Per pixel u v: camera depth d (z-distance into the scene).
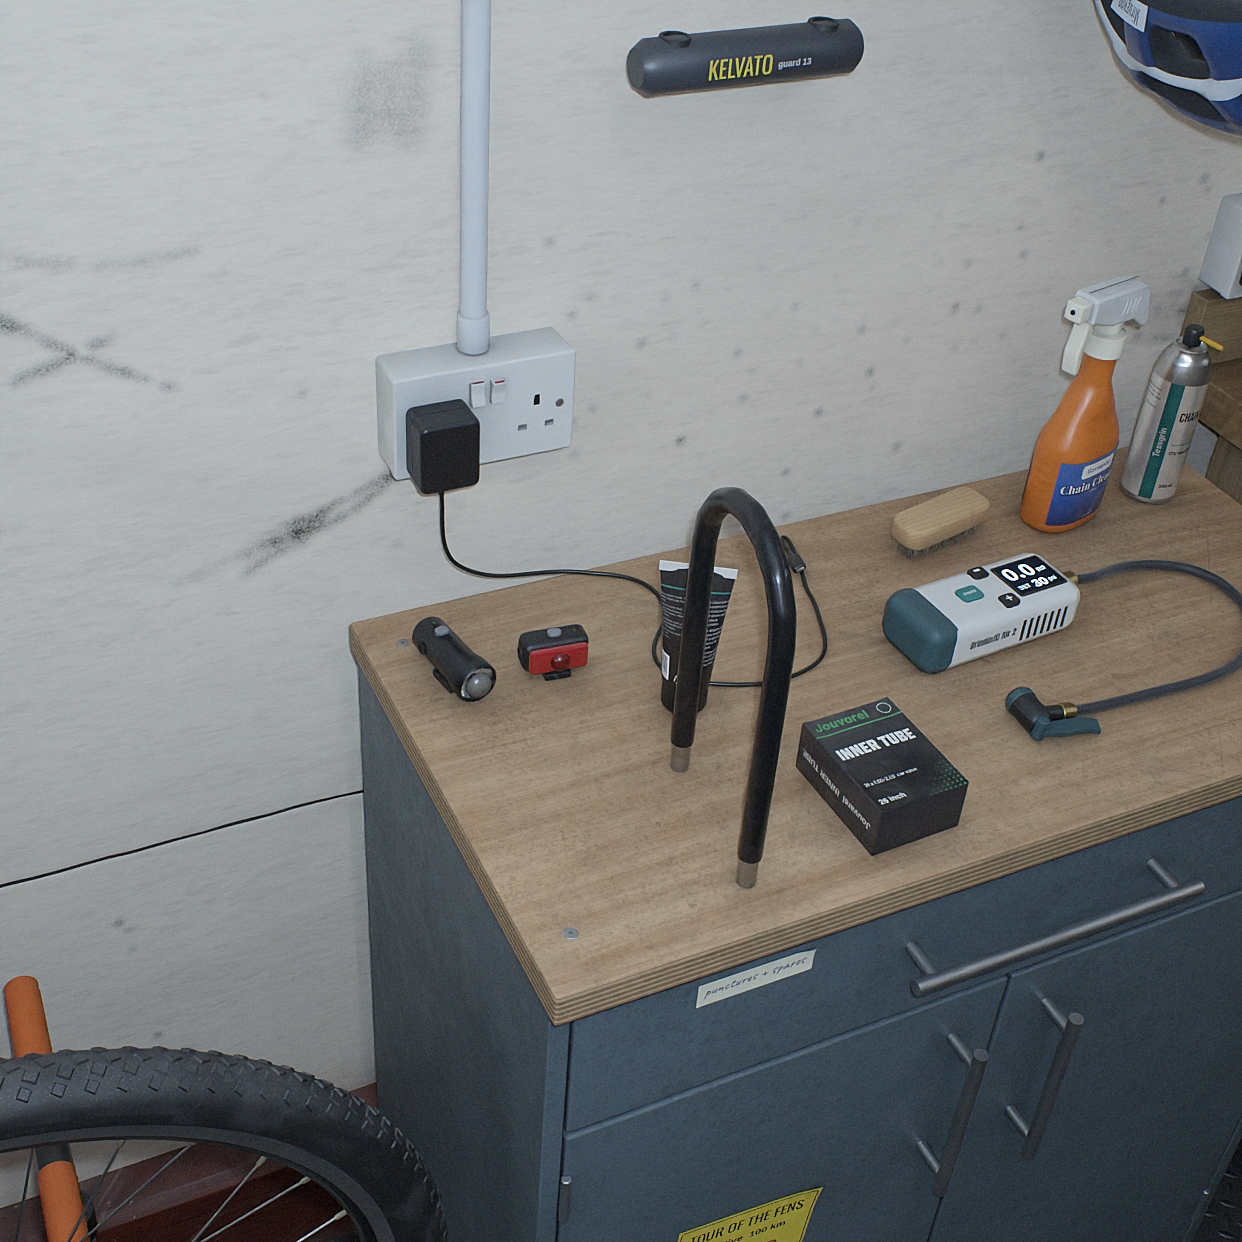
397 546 1.346
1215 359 1.611
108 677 1.298
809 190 1.317
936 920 1.187
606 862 1.104
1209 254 1.552
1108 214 1.474
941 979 1.163
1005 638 1.293
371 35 1.091
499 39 1.131
